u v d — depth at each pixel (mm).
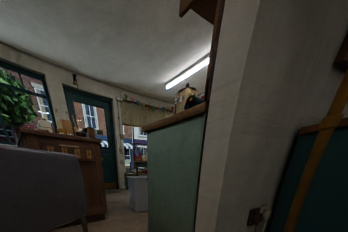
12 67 3300
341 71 882
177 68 3457
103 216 2107
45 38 2870
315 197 818
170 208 889
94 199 1965
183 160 755
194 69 3525
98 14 2409
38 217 919
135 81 3883
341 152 750
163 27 2568
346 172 749
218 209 664
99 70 3525
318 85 811
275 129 732
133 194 2406
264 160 760
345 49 793
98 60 3236
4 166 770
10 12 2549
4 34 2926
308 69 727
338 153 755
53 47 3031
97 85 3924
